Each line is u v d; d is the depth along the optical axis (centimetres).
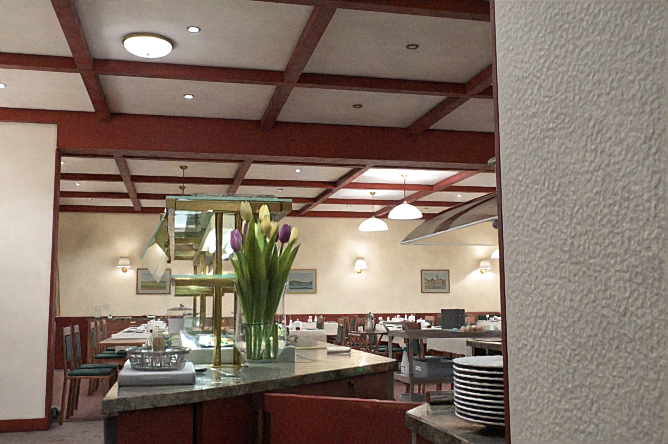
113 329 1198.1
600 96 60.1
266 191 1114.3
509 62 76.7
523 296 72.6
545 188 68.7
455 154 726.4
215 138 672.0
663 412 51.6
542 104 69.6
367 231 1370.8
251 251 203.8
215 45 486.3
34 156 640.3
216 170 937.5
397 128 715.4
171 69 521.4
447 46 491.5
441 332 546.7
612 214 58.1
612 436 57.5
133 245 1268.3
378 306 1357.7
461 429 106.6
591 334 60.7
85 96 602.3
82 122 646.0
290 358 235.8
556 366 66.1
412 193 1145.7
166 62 519.6
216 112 655.4
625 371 56.0
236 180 964.5
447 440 105.2
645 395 53.6
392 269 1373.0
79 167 910.2
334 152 697.2
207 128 671.5
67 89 582.5
